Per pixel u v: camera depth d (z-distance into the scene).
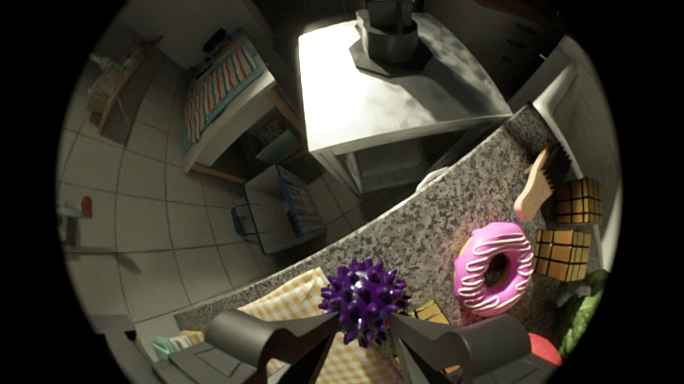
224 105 0.504
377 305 0.089
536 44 0.309
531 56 0.410
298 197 0.853
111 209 0.188
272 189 1.053
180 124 0.615
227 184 0.826
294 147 1.011
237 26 0.748
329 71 0.333
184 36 0.550
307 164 1.179
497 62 0.581
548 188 0.090
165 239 0.345
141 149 0.350
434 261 0.142
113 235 0.173
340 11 1.141
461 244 0.138
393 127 0.273
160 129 0.469
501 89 0.827
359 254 0.162
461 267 0.114
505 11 0.244
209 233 0.547
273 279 0.179
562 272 0.055
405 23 0.211
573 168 0.095
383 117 0.281
